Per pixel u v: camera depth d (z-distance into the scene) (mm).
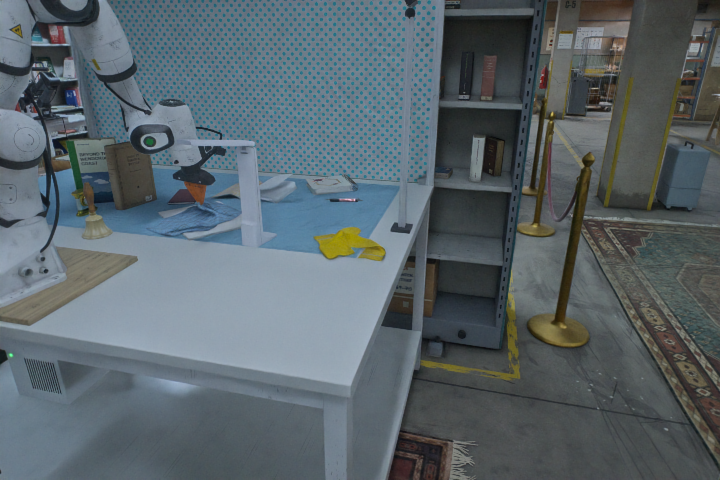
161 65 2081
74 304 1041
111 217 1567
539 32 1883
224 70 2019
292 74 1954
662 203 4774
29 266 1060
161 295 1081
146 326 961
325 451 878
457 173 2350
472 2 2176
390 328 2193
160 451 1520
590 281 3167
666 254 3581
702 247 3712
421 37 1786
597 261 3455
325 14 1840
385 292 1100
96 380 1832
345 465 878
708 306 2861
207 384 891
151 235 1420
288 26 1890
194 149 1385
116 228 1473
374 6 1788
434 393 2133
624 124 4357
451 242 2467
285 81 1971
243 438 1573
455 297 2661
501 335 2386
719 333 2590
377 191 1867
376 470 1457
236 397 1756
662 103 4226
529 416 2003
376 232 1456
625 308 2832
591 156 2240
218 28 1962
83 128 5841
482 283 2646
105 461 1483
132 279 1154
